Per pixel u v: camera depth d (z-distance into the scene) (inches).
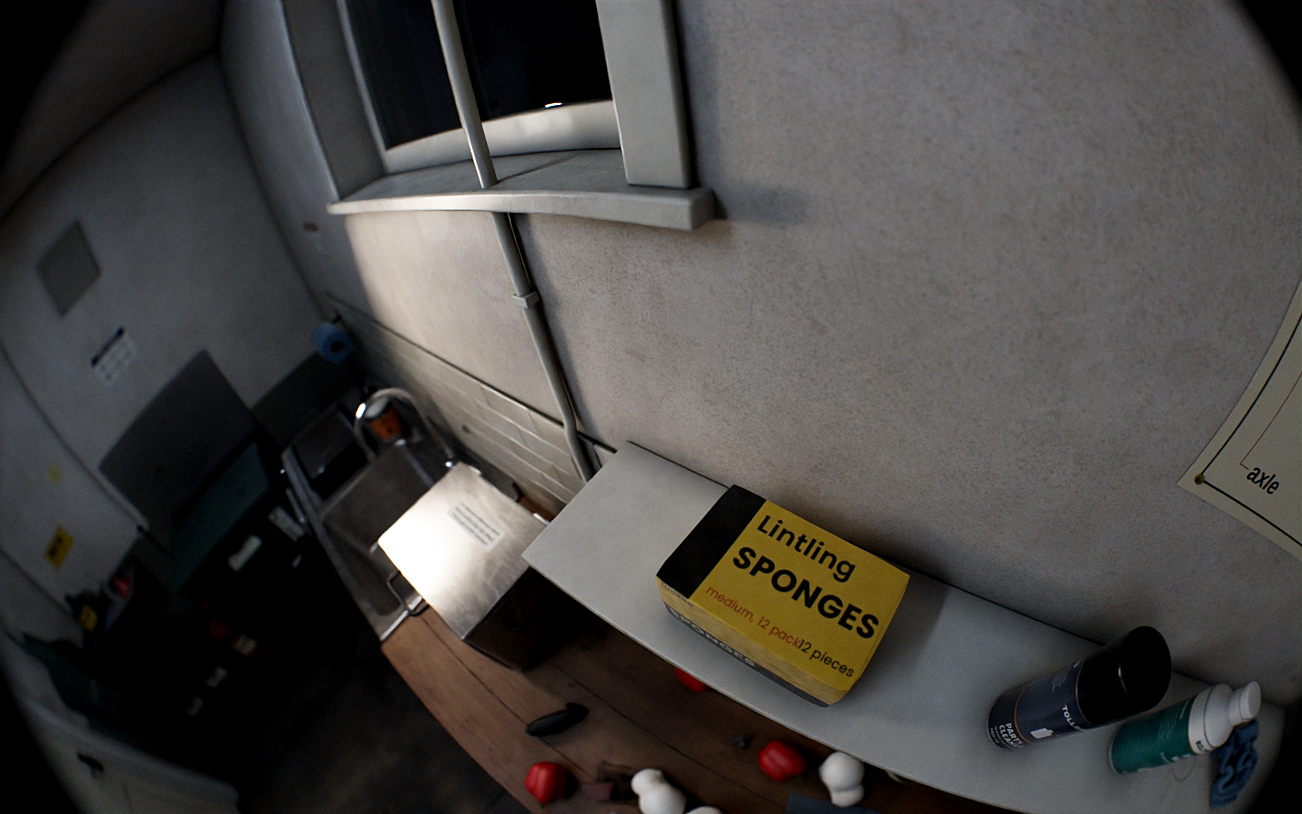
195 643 50.90
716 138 9.95
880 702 12.71
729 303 13.60
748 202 10.79
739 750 26.40
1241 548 4.56
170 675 42.65
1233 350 3.79
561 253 16.72
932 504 13.54
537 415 28.40
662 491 21.10
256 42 19.59
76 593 23.37
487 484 34.09
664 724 28.64
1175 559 7.02
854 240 9.74
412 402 43.78
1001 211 6.90
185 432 49.44
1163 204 3.97
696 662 15.15
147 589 41.52
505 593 27.24
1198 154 2.67
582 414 25.00
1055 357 7.87
